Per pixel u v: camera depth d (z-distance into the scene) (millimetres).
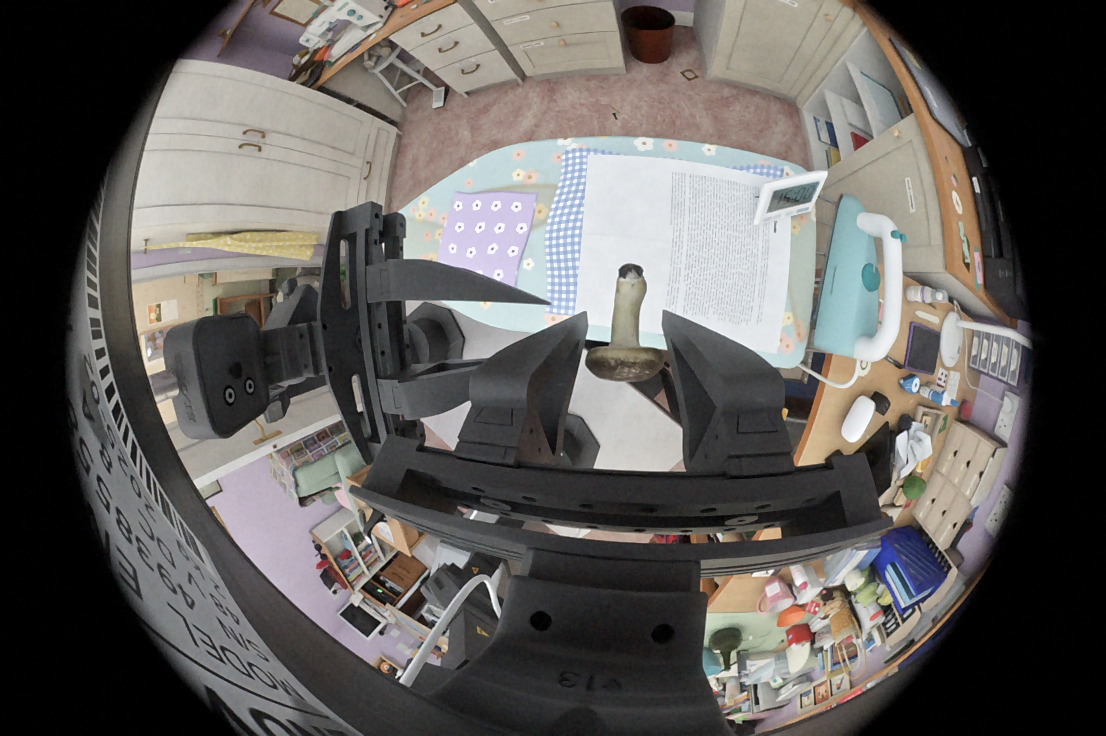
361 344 141
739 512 55
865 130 348
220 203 486
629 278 126
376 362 133
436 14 462
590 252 395
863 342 227
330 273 113
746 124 809
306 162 816
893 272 158
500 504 77
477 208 430
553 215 397
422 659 60
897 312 163
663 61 815
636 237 370
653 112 942
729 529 69
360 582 1769
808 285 299
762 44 379
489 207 423
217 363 56
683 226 345
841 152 471
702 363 79
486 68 895
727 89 770
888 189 298
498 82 1070
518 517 88
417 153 1346
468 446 75
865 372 368
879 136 232
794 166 256
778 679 473
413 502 74
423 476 76
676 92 868
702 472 60
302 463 1112
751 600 569
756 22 280
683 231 346
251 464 1104
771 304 327
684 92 855
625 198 359
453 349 671
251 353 79
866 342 221
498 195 413
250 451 671
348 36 443
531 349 97
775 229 298
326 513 1700
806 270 295
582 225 389
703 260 348
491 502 78
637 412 577
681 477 61
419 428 169
